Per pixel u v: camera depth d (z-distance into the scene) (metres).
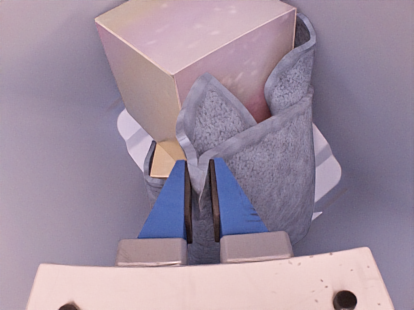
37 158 0.238
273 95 0.221
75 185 0.262
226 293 0.070
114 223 0.275
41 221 0.199
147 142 0.400
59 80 0.258
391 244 0.197
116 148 0.382
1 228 0.163
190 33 0.185
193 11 0.202
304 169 0.231
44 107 0.271
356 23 0.150
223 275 0.075
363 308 0.063
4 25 0.160
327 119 0.315
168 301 0.069
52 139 0.275
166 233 0.102
